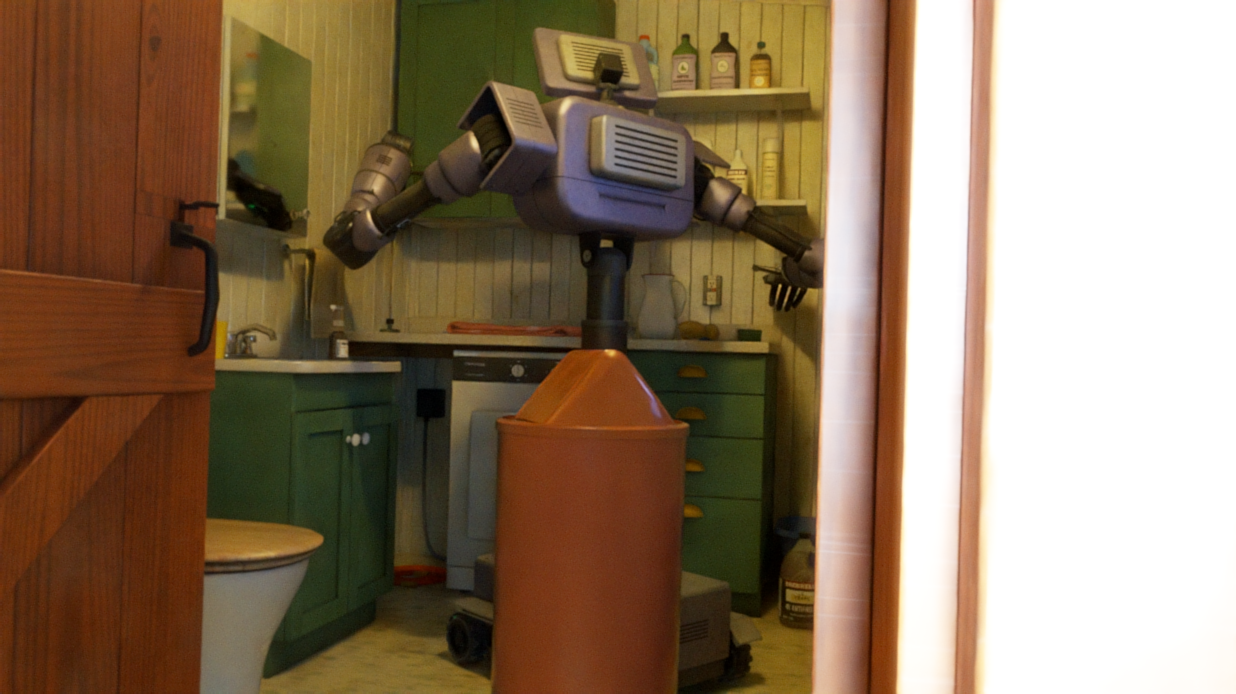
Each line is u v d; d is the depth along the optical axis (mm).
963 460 104
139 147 1078
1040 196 89
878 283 186
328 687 2451
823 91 3746
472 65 3761
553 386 1701
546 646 1551
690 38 3865
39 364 935
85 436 992
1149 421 87
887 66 187
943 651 107
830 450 187
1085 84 88
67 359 967
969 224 105
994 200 91
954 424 107
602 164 2432
